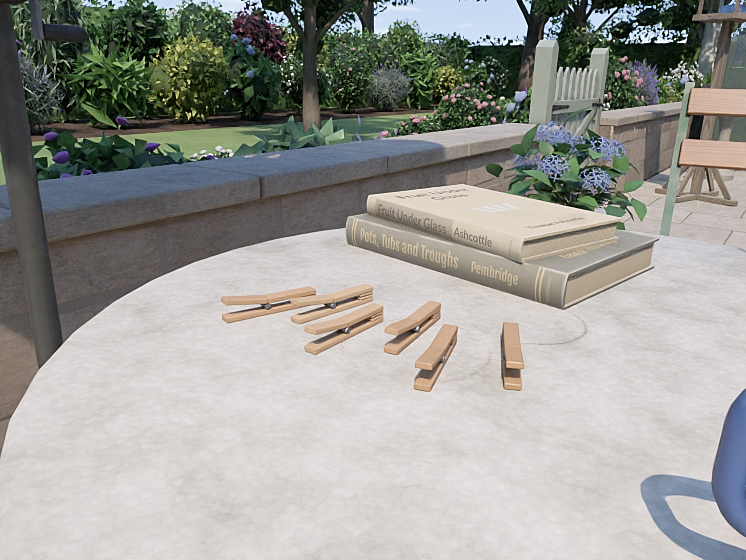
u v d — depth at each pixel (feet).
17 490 0.833
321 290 1.623
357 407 1.058
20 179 2.644
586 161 14.643
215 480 0.862
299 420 1.015
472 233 1.683
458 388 1.129
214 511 0.801
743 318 1.492
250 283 1.665
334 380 1.149
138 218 4.399
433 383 1.127
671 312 1.521
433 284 1.688
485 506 0.821
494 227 1.653
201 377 1.150
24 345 4.004
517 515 0.806
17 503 0.808
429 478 0.876
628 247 1.736
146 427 0.986
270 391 1.105
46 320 2.863
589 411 1.061
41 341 2.886
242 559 0.723
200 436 0.964
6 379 3.952
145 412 1.029
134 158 6.474
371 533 0.769
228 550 0.736
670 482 0.878
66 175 5.870
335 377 1.161
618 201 8.095
